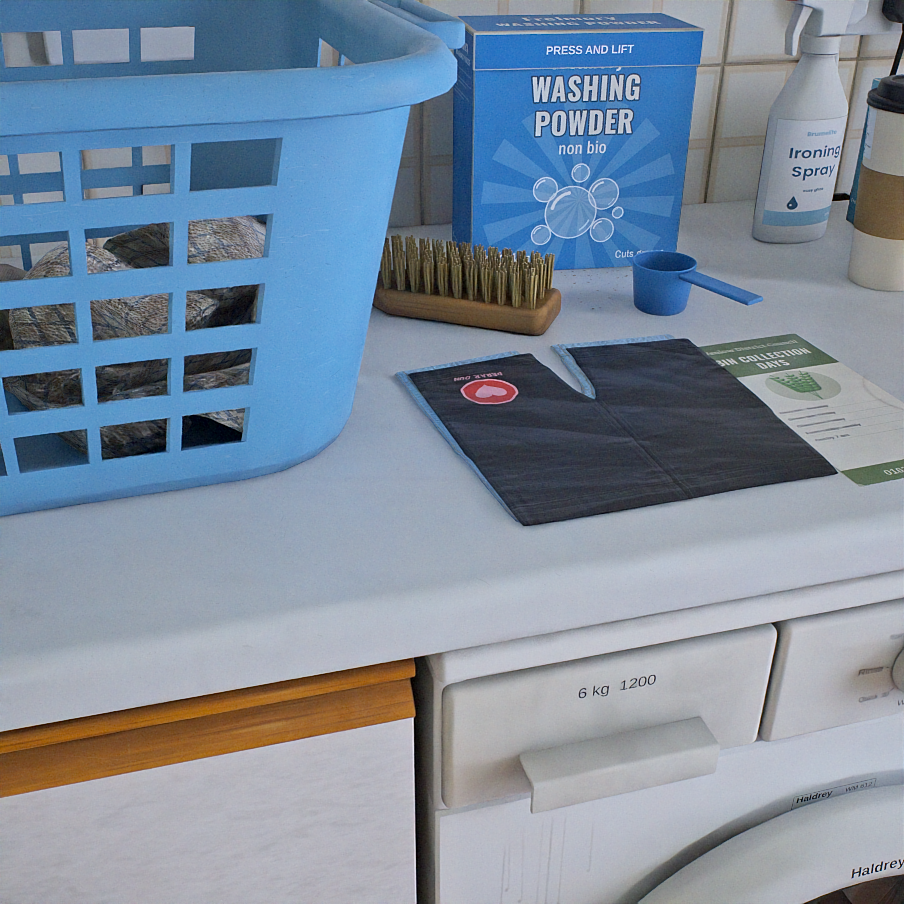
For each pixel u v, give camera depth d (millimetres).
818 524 594
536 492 612
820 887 712
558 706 623
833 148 985
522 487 616
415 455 657
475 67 848
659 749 637
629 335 824
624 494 611
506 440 666
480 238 923
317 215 534
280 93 469
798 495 620
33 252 971
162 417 577
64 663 492
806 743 711
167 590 535
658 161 916
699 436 670
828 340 819
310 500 610
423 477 634
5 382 728
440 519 594
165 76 462
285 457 624
